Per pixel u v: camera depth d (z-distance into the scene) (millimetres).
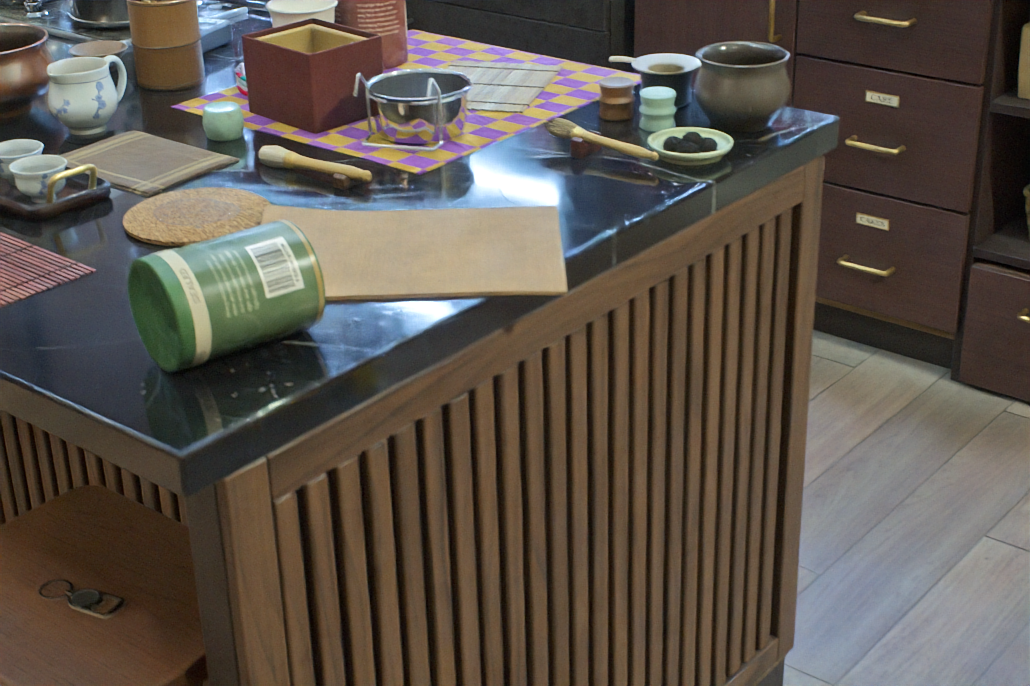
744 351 1864
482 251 1532
